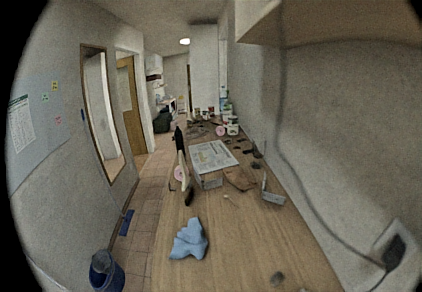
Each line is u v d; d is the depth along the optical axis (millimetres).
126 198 1494
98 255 611
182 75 5104
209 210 465
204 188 546
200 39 2020
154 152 2802
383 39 75
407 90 65
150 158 2581
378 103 136
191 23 2021
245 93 973
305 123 384
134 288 656
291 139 474
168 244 339
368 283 101
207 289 238
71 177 589
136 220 1315
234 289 240
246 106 986
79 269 367
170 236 364
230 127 977
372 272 105
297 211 436
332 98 259
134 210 1429
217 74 2361
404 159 88
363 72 153
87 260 505
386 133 127
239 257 317
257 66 689
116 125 1400
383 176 135
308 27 180
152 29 1843
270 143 658
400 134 95
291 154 482
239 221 424
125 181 1540
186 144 930
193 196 523
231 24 1099
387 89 108
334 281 195
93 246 653
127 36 1346
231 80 1403
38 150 239
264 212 450
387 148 126
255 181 596
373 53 114
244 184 546
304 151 403
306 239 335
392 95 100
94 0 394
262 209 462
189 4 1312
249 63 804
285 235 362
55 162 417
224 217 440
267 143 693
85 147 810
